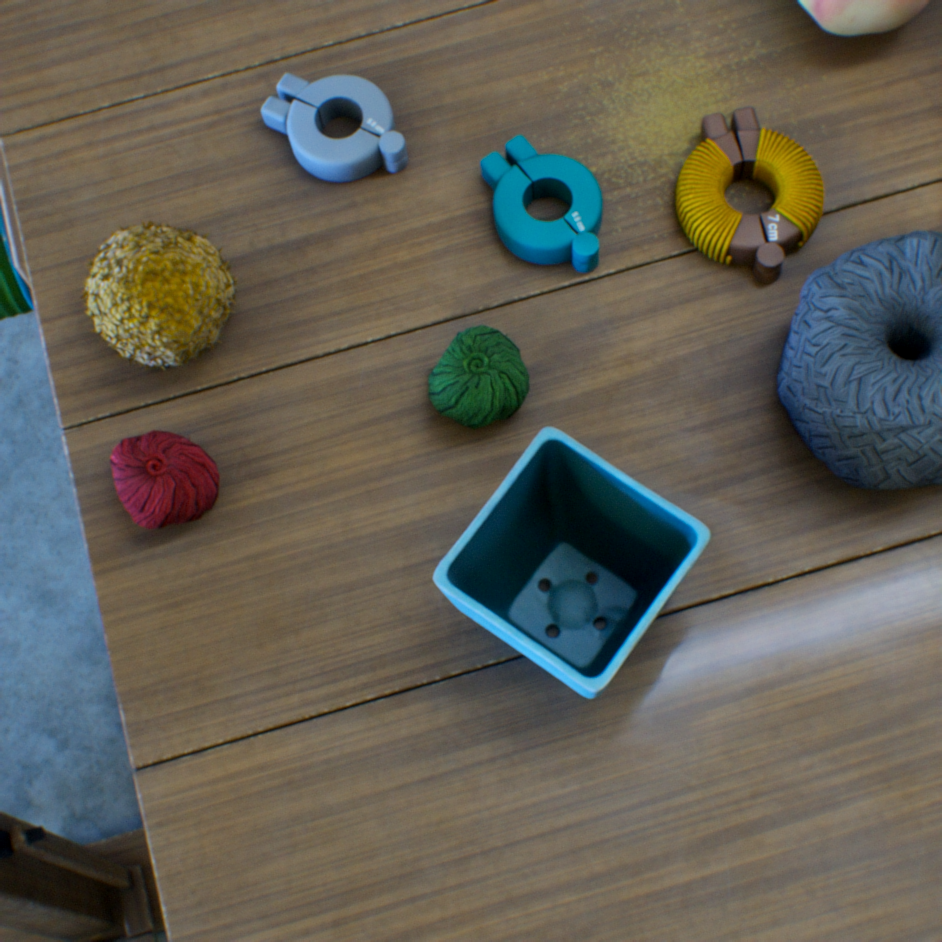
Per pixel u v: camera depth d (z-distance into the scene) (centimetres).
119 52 89.6
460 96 87.3
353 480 80.2
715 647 76.3
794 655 76.0
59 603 156.8
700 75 86.9
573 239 81.8
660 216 84.2
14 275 102.3
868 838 73.0
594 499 74.0
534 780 74.7
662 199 84.5
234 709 76.7
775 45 87.2
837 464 76.7
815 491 78.6
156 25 90.0
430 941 72.6
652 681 76.0
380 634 77.5
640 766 74.6
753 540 78.0
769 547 77.8
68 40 90.1
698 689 75.7
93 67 89.4
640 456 79.8
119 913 140.8
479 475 79.9
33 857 122.5
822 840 73.0
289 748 75.9
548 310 82.7
